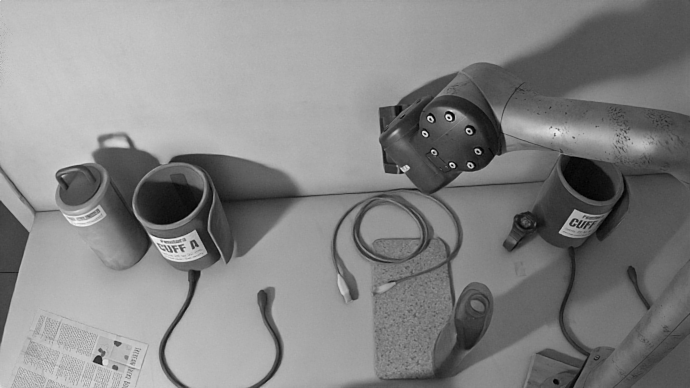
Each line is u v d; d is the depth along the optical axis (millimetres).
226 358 636
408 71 609
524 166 801
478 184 834
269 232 769
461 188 827
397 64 597
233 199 810
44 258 723
